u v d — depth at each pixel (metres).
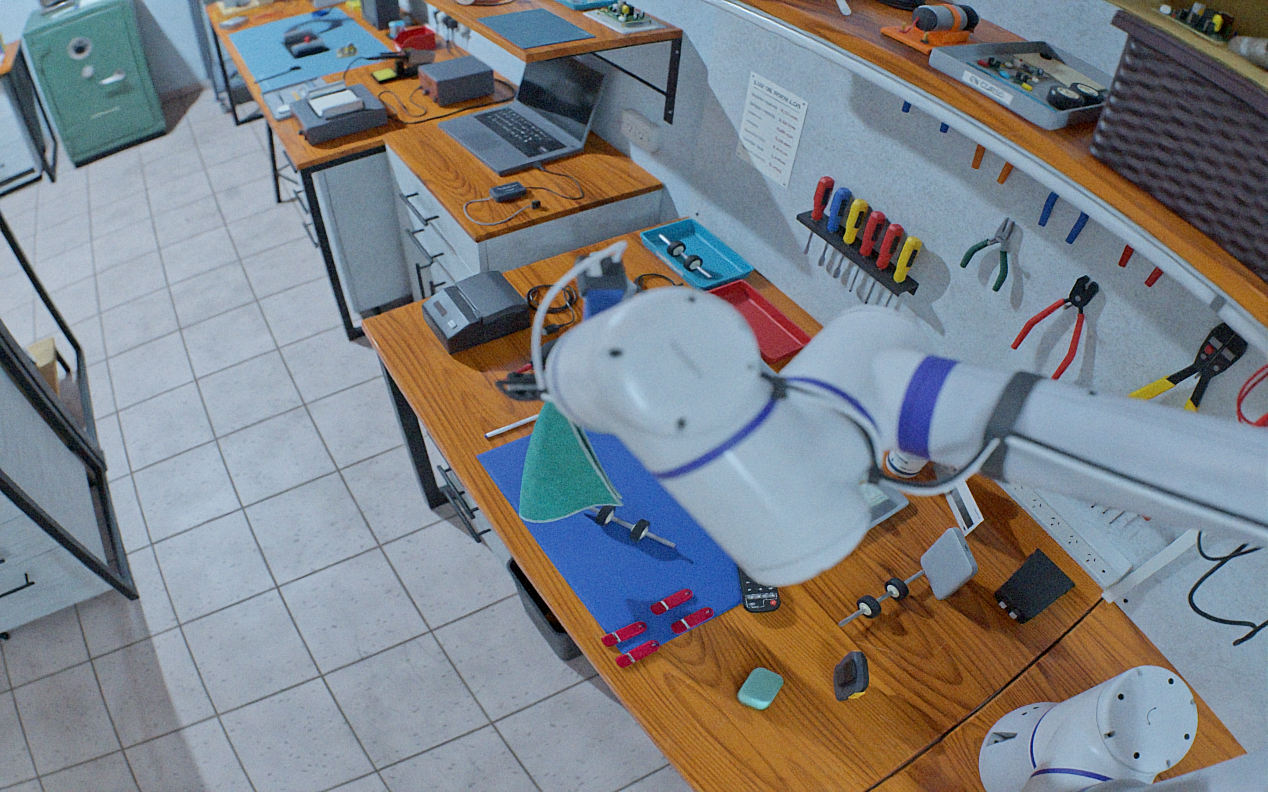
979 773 0.882
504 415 1.293
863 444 0.515
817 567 0.484
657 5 1.434
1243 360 0.733
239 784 1.444
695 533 1.152
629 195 1.725
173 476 2.027
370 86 2.135
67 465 1.776
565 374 0.523
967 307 1.132
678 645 1.027
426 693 1.665
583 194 1.701
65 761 1.391
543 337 1.421
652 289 1.525
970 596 1.084
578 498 0.926
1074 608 1.063
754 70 1.280
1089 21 0.724
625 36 1.363
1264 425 0.500
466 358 1.377
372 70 2.221
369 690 1.656
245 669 1.655
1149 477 0.407
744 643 1.031
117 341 2.386
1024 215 0.956
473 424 1.276
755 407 0.474
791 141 1.297
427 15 2.493
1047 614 1.058
